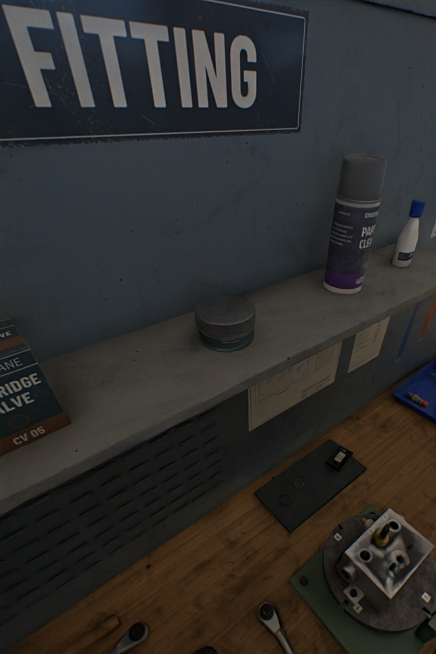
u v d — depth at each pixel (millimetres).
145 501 712
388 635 719
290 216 553
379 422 1195
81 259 391
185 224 448
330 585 717
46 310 396
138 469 645
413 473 1042
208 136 407
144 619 735
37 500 533
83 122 328
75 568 682
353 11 439
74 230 371
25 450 324
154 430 359
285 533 888
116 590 775
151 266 448
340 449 1073
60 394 382
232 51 376
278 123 455
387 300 581
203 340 455
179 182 414
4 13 264
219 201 461
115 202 382
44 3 274
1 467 309
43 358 423
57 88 304
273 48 401
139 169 380
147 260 441
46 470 309
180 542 860
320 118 492
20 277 362
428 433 1165
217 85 384
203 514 905
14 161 312
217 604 762
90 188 360
